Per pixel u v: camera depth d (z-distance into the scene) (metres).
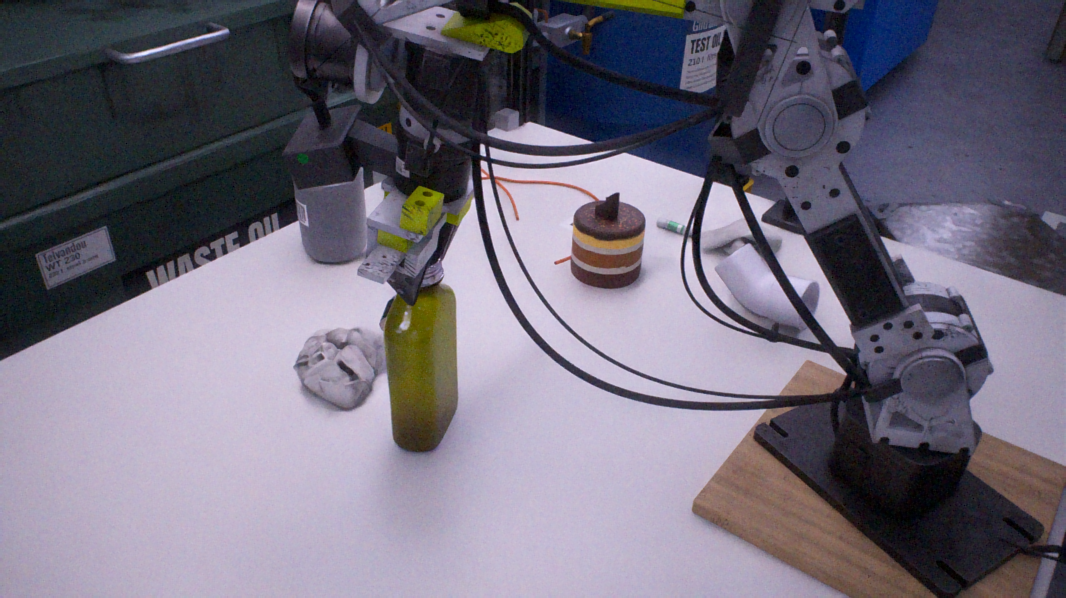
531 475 0.757
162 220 1.137
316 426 0.800
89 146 1.029
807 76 0.529
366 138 0.628
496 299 0.984
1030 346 0.942
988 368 0.625
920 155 3.176
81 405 0.813
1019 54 4.230
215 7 1.130
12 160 0.962
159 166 1.110
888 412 0.653
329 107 1.299
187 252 1.187
